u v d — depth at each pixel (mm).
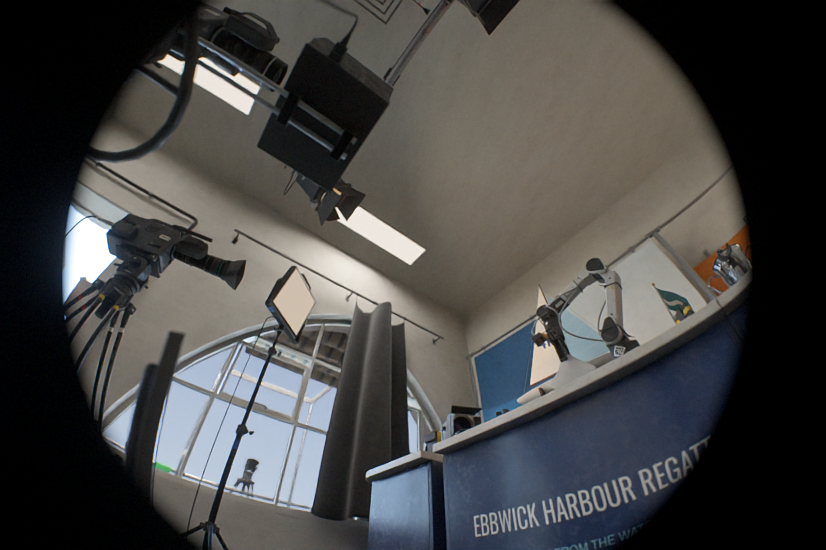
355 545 1590
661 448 566
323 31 1973
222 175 2712
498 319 3436
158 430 357
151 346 1576
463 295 3696
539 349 1251
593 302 2265
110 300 1036
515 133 2436
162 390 390
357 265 3271
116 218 1955
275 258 2604
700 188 2105
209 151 2555
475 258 3314
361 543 1617
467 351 3577
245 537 1297
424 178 2722
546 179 2693
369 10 1878
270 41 725
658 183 2484
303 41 2013
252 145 2530
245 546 1265
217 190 2639
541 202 2848
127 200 1977
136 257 1141
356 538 1621
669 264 1880
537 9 1834
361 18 1921
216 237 2334
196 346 1752
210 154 2574
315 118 752
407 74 2169
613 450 653
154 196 2104
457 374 3191
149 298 1722
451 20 1921
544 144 2484
